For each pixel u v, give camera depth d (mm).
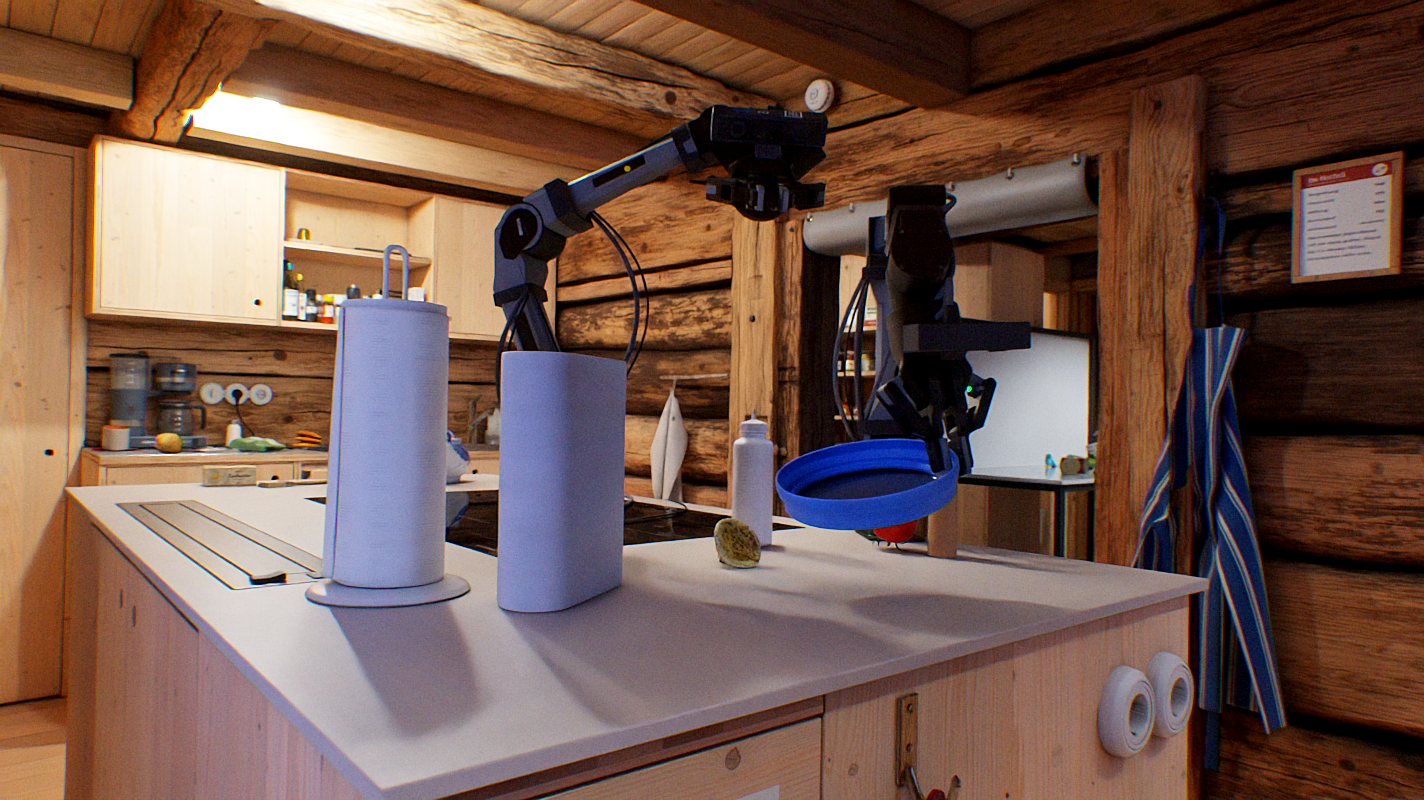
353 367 796
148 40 2633
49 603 3249
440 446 831
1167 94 2033
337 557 809
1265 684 1838
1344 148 1815
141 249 3180
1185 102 2001
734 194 914
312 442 3676
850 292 6179
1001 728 751
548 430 765
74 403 3290
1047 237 5713
